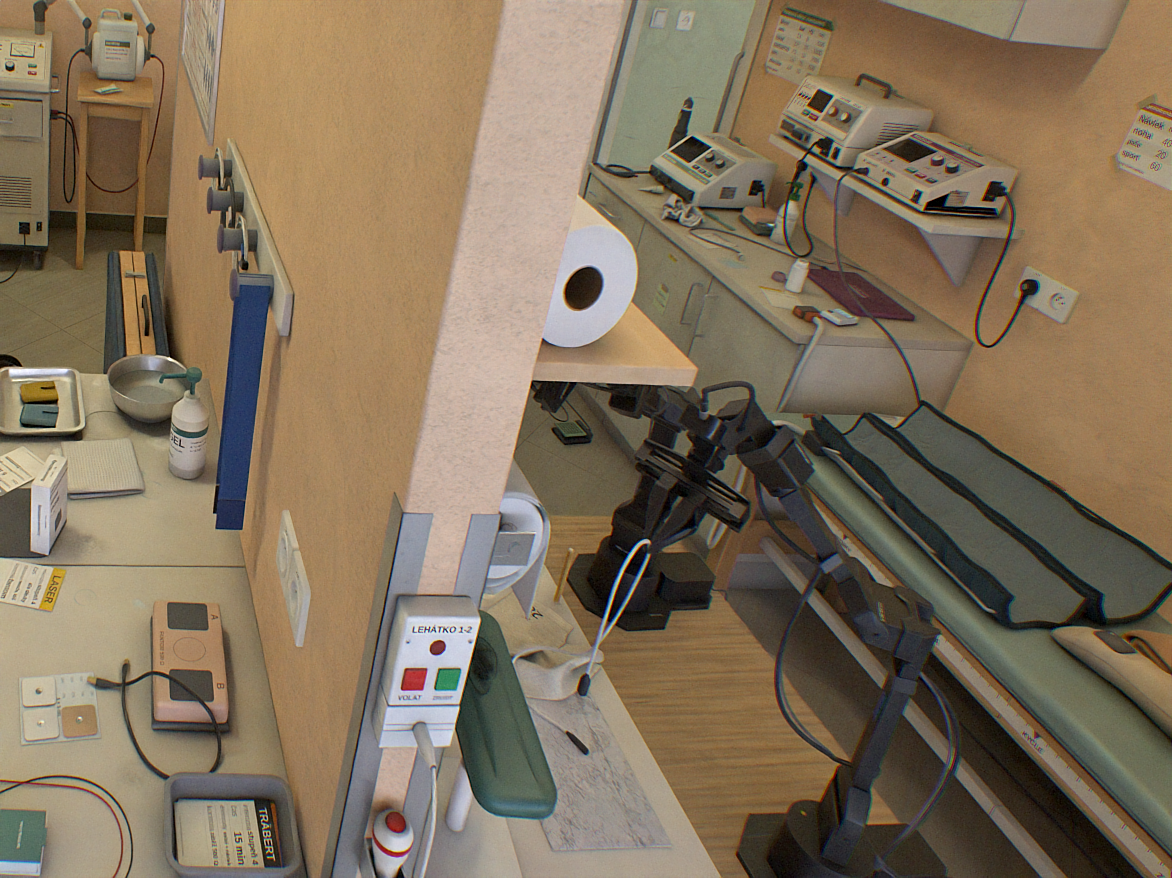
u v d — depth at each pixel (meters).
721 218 3.666
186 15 2.837
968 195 2.822
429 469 0.917
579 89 0.776
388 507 0.979
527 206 0.814
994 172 2.799
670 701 1.795
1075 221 2.672
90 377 2.200
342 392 1.153
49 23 4.756
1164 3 2.467
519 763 1.145
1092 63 2.638
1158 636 2.144
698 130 5.350
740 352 3.159
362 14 1.110
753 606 3.227
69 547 1.725
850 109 3.116
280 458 1.478
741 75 4.011
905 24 3.237
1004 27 2.558
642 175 4.008
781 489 1.319
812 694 2.922
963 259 2.967
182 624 1.535
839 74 3.511
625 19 4.972
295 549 1.348
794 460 1.291
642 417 3.689
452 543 0.957
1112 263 2.575
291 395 1.416
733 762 1.692
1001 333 2.876
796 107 3.329
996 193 2.797
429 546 0.956
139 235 4.745
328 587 1.193
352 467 1.105
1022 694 2.094
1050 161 2.745
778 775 1.679
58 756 1.366
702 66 5.199
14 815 1.255
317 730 1.227
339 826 1.116
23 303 4.453
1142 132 2.507
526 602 1.197
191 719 1.417
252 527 1.685
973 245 2.950
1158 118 2.471
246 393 1.549
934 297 3.103
